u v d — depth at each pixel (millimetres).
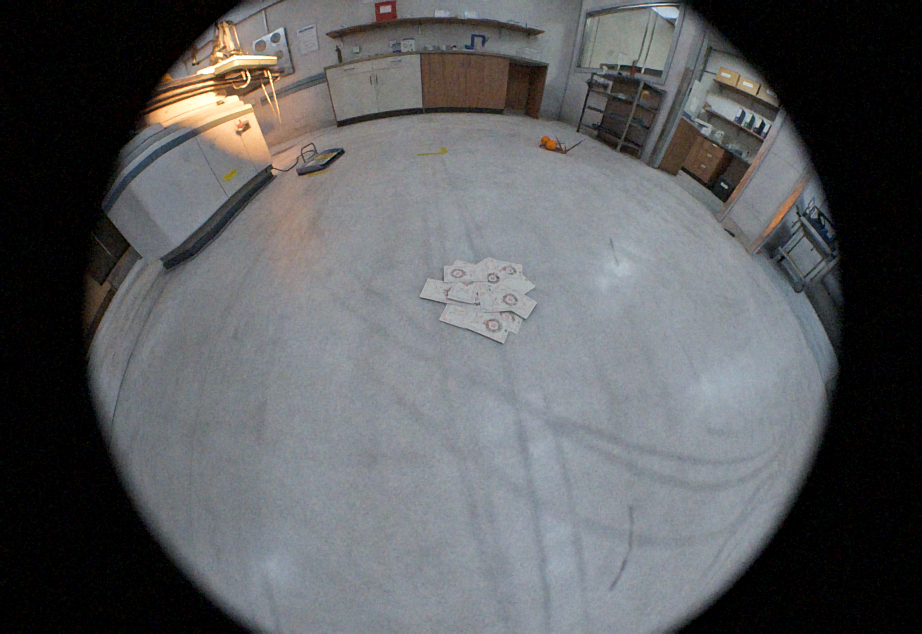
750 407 239
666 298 429
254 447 223
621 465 235
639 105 1170
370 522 195
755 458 164
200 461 175
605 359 337
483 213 577
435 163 832
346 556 159
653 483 209
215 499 148
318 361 321
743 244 812
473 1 1083
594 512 200
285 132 2133
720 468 187
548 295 414
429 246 486
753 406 238
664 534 152
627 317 390
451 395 304
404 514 207
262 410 261
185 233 426
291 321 363
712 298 447
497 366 331
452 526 201
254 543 130
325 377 307
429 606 127
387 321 371
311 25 902
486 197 637
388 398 297
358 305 389
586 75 1745
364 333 356
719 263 585
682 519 157
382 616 108
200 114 282
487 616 118
